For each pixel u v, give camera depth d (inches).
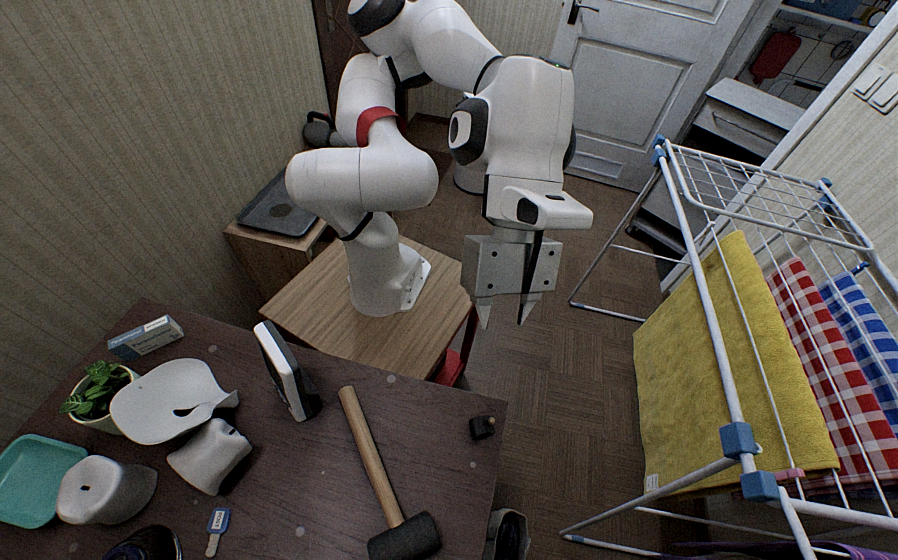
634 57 68.53
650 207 72.10
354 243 24.53
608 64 71.05
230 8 32.51
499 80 13.71
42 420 17.07
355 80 23.26
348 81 23.45
